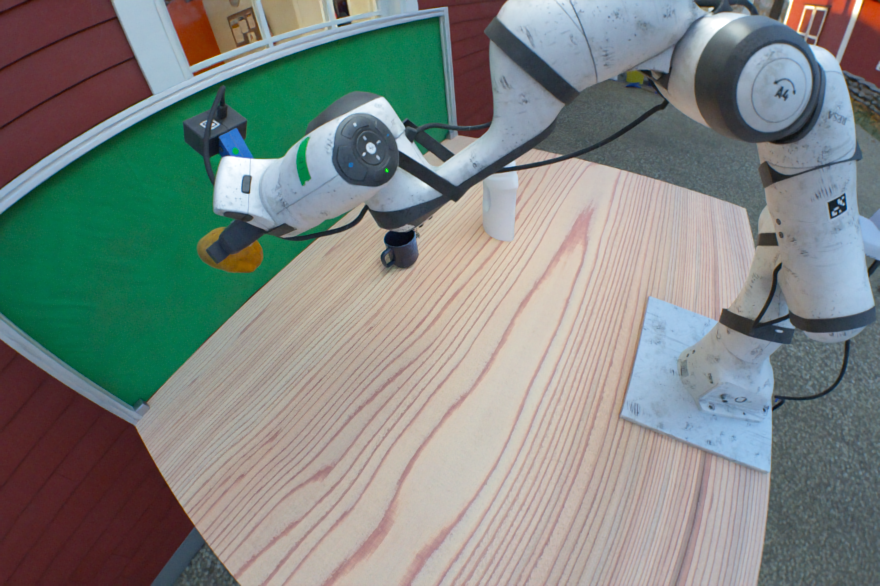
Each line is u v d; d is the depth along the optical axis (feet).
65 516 1.773
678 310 2.262
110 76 1.597
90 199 1.416
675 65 0.758
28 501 1.452
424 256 2.978
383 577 1.338
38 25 1.018
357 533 1.498
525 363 2.165
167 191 1.862
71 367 1.482
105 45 1.465
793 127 0.580
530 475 1.665
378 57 3.085
